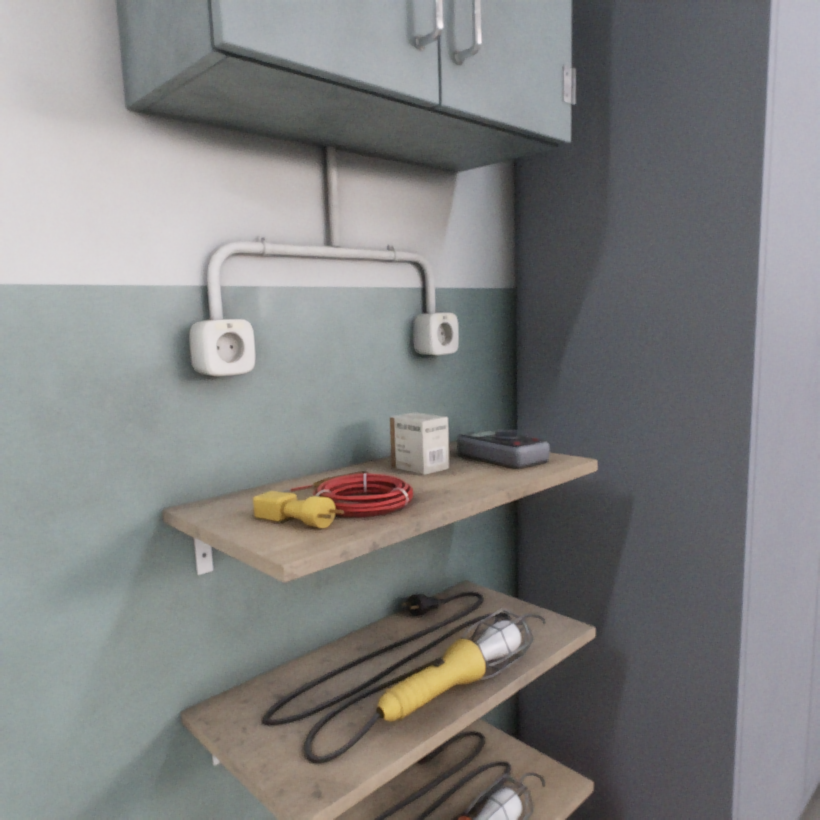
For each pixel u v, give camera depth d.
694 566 1.082
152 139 0.769
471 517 1.245
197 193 0.813
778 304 1.027
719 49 0.956
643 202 1.068
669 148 1.027
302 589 0.979
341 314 0.986
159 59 0.668
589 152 1.126
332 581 1.019
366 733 0.799
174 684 0.848
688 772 1.137
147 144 0.765
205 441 0.849
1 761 0.713
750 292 0.967
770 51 0.912
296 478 0.949
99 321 0.745
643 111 1.049
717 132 0.972
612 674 1.225
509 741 1.198
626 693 1.208
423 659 0.966
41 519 0.720
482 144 0.950
